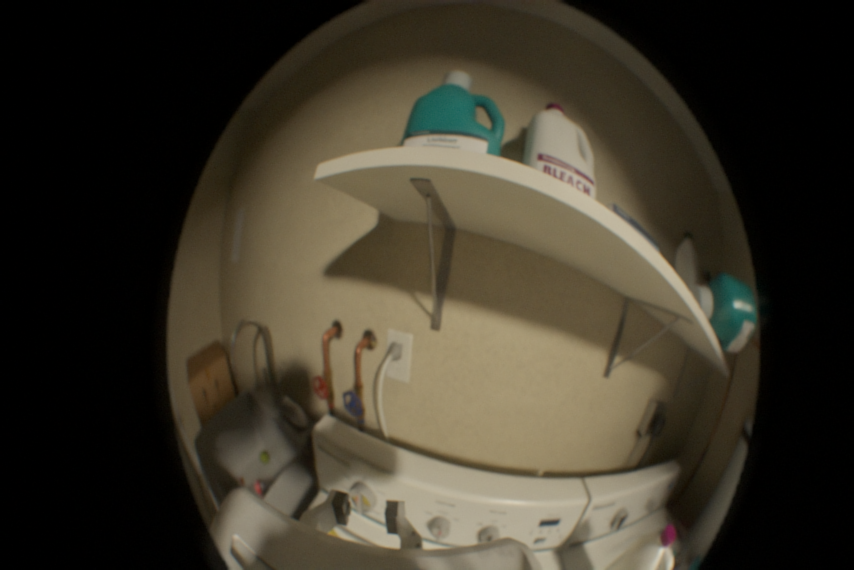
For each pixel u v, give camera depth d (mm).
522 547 73
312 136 303
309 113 261
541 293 410
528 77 240
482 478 358
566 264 380
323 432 330
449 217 294
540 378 462
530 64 216
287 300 465
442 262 407
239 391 710
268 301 474
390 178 162
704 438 322
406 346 462
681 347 386
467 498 316
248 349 563
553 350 441
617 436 497
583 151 234
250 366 593
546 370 455
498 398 484
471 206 224
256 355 559
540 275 399
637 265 160
